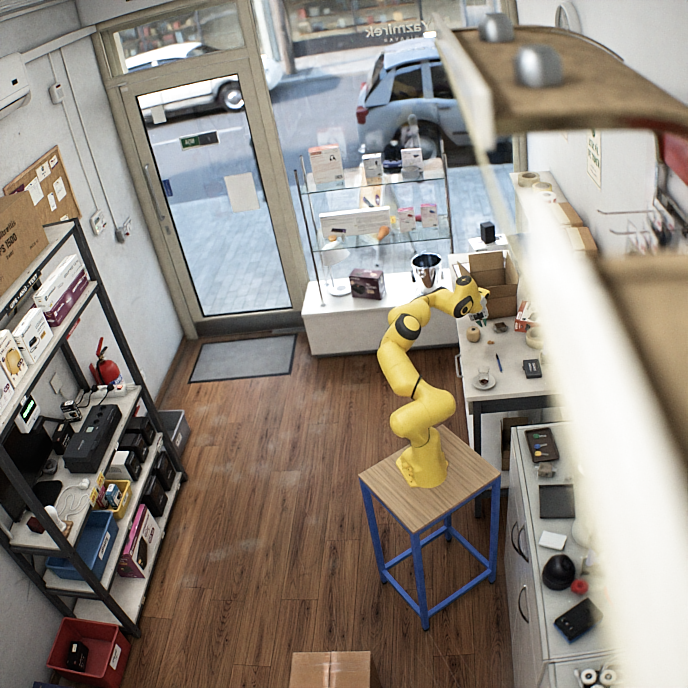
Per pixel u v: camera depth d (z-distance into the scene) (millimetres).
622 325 383
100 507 3042
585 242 2348
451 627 2698
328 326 4335
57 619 2803
